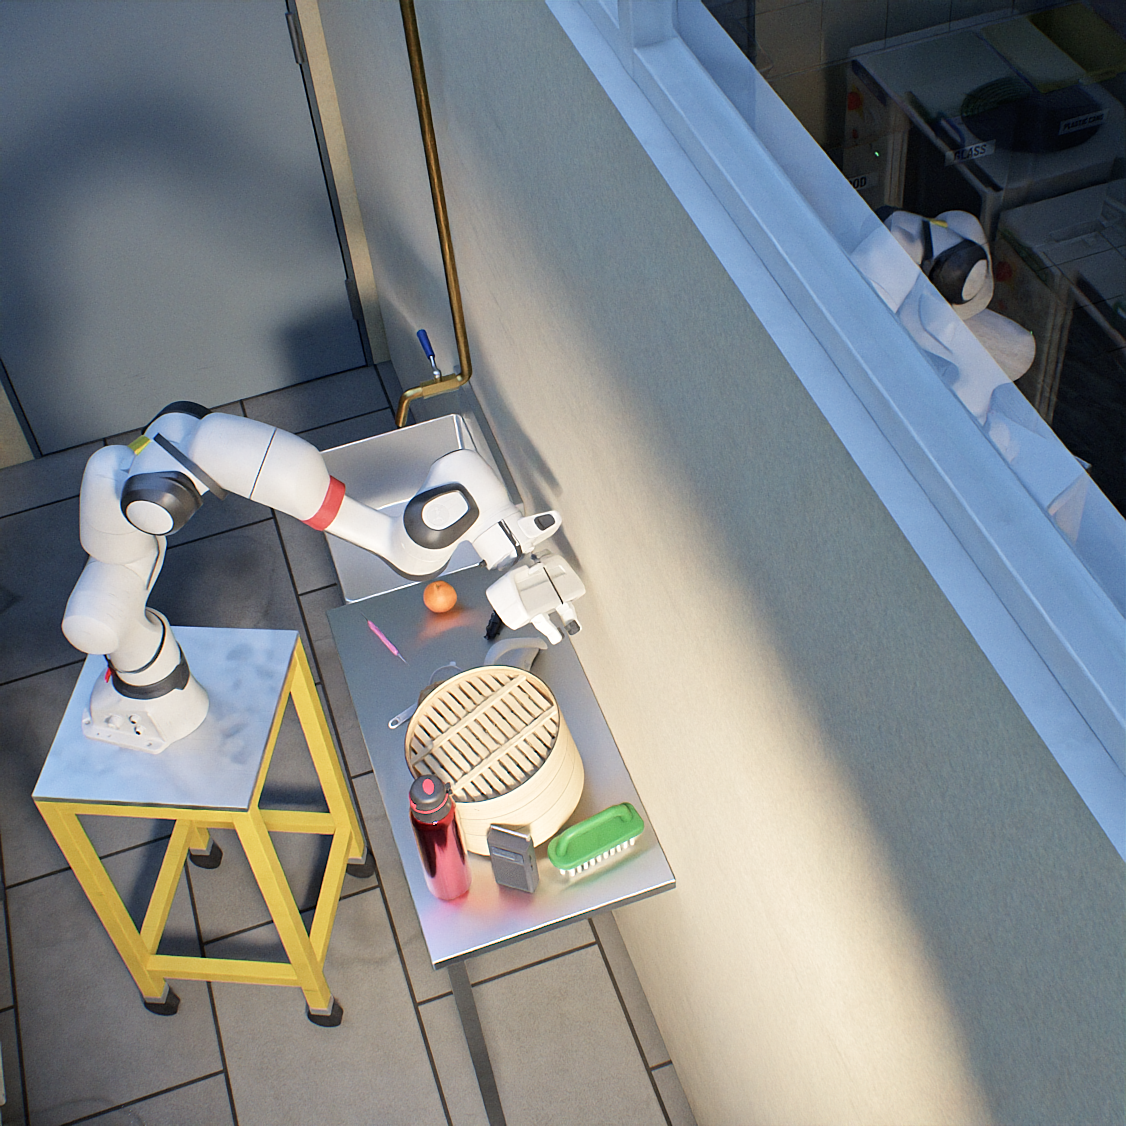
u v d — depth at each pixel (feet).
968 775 3.841
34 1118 10.451
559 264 6.697
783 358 4.280
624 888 8.200
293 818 11.086
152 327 14.315
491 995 10.799
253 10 12.643
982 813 3.823
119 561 8.120
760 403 4.587
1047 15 14.828
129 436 14.982
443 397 12.107
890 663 4.150
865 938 5.120
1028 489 3.863
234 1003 10.908
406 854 8.444
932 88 14.146
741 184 4.594
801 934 5.943
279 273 14.365
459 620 9.527
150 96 12.847
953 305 8.534
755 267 4.535
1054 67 14.222
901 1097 5.245
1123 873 3.176
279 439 7.539
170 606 13.467
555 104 5.956
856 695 4.499
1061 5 15.171
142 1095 10.504
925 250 15.037
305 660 9.837
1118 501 7.475
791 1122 7.141
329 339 15.033
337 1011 10.609
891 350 4.053
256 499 7.596
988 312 8.472
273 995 10.927
